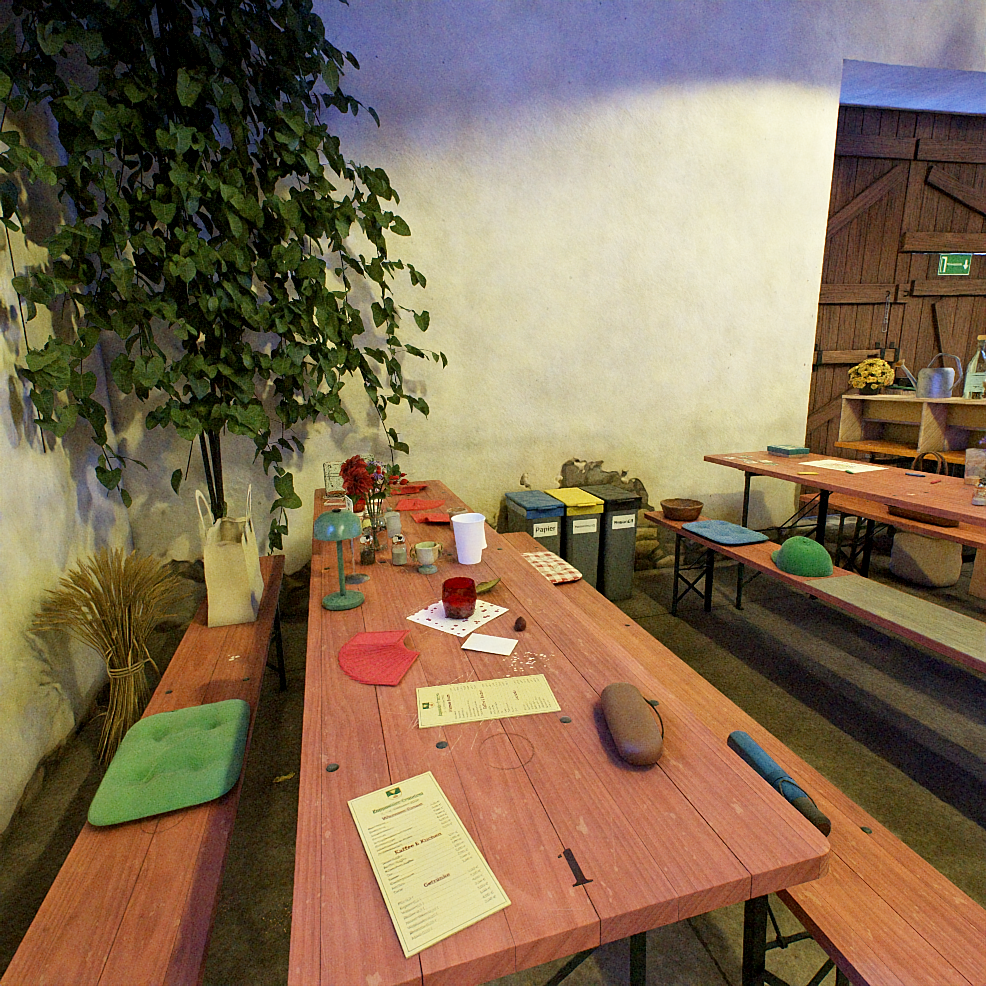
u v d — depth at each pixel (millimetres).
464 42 2822
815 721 2122
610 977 1267
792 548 2241
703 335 3463
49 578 2016
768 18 3204
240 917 1425
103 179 1987
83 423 2402
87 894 940
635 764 746
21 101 1839
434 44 2791
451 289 3012
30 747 1835
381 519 1774
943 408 3088
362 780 740
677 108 3154
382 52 2735
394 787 723
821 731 2066
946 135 4282
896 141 4145
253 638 1788
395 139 2809
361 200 2819
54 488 2103
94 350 2580
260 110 2386
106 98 2000
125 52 2008
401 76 2771
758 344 3574
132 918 896
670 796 702
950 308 4601
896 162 4215
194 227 2203
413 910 563
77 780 1917
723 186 3309
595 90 3023
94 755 2036
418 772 751
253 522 2973
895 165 4208
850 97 3892
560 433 3335
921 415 3234
